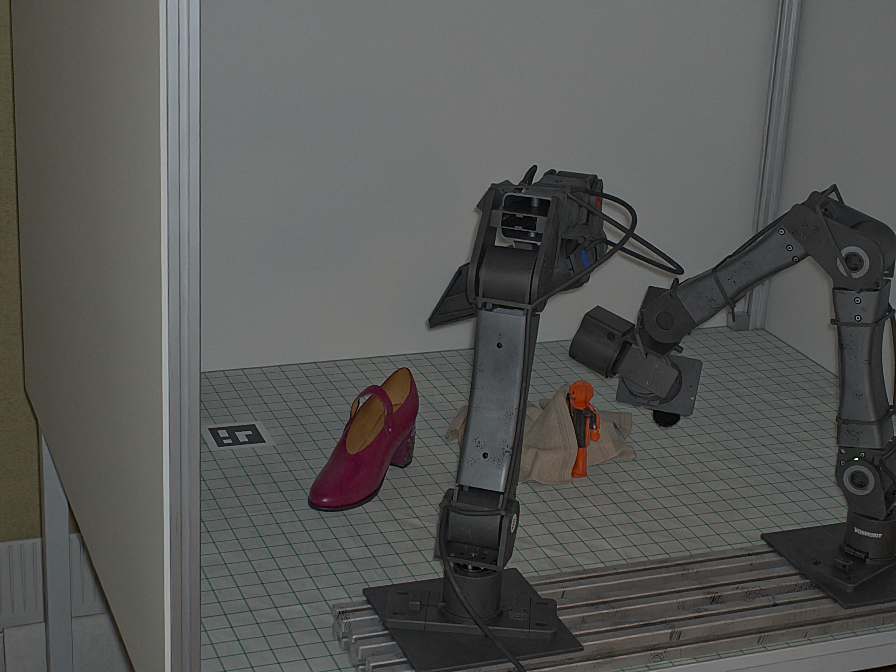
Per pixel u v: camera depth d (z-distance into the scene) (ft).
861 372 6.582
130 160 5.428
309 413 8.389
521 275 5.993
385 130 8.739
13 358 10.323
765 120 9.500
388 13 8.536
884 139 8.650
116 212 5.735
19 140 7.973
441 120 8.830
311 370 8.925
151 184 5.143
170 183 5.021
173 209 5.050
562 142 9.120
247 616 6.514
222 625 6.442
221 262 8.663
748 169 9.589
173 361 5.211
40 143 7.321
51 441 7.747
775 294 9.732
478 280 6.094
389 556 7.027
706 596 6.568
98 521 6.635
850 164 8.944
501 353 6.076
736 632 6.451
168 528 5.394
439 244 9.064
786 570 6.792
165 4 4.840
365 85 8.620
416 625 6.175
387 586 6.471
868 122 8.766
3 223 10.027
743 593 6.627
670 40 9.145
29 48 7.413
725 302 6.770
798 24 9.276
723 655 6.413
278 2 8.319
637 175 9.349
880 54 8.624
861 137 8.833
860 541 6.767
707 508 7.599
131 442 5.812
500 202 6.220
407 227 8.965
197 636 5.561
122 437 5.972
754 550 6.943
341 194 8.771
